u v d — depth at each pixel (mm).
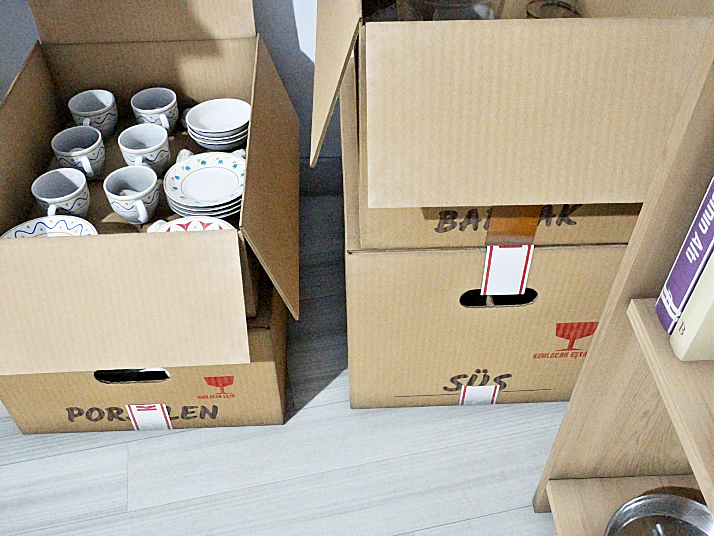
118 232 845
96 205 887
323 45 715
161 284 683
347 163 805
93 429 880
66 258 667
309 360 966
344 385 936
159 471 847
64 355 708
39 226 785
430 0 908
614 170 577
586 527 711
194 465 853
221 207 827
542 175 578
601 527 711
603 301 774
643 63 546
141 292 685
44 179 840
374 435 882
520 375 867
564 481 747
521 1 912
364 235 689
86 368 716
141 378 936
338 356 971
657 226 489
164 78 978
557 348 831
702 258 458
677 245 504
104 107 992
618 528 695
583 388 630
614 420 670
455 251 710
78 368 715
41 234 782
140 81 979
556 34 537
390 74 546
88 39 931
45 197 849
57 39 929
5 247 659
